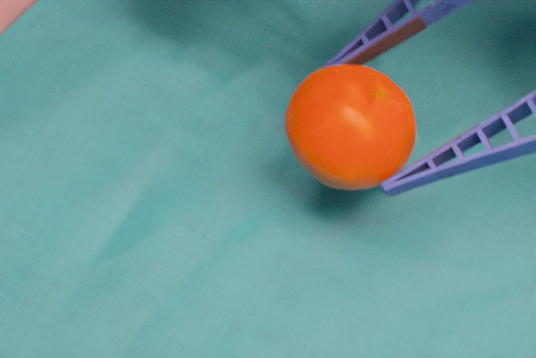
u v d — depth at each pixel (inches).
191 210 28.39
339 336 27.26
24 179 28.79
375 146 24.88
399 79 29.36
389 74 29.41
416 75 29.38
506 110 24.74
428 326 27.27
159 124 29.16
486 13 29.90
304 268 27.83
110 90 29.51
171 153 28.90
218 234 28.17
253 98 29.31
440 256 27.82
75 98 29.47
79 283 27.87
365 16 29.97
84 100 29.44
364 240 28.01
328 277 27.74
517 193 28.28
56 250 28.16
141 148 28.96
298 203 28.37
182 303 27.64
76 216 28.43
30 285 27.89
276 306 27.54
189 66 29.66
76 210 28.48
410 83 29.32
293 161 28.73
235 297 27.65
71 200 28.57
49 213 28.48
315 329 27.33
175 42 29.89
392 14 26.51
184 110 29.26
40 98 29.50
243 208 28.37
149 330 27.44
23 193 28.67
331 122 24.81
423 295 27.52
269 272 27.82
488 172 28.48
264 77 29.49
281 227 28.18
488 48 29.57
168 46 29.86
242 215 28.31
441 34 29.74
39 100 29.48
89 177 28.75
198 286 27.76
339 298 27.56
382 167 25.19
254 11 30.11
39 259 28.10
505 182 28.38
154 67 29.68
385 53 29.61
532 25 29.75
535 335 27.11
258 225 28.22
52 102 29.45
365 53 26.41
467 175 28.47
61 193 28.64
